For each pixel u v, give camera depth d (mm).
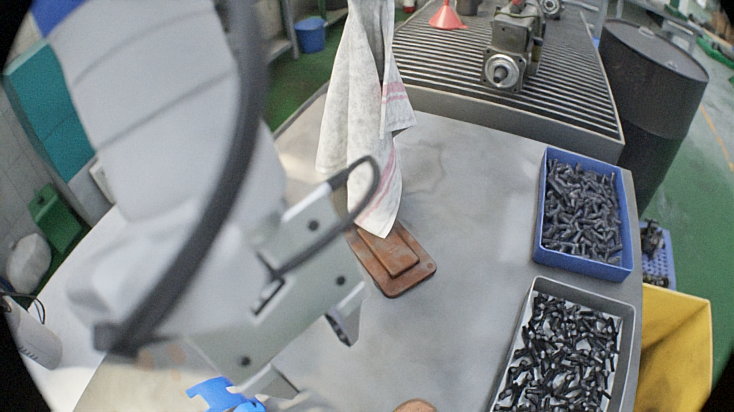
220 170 66
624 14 2627
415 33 1037
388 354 381
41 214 1277
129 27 80
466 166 596
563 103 742
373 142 409
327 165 498
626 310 359
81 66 78
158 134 96
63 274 582
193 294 72
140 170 97
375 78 377
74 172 1094
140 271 75
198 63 101
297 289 161
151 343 83
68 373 413
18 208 1285
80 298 82
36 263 1268
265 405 335
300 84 2538
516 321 396
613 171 540
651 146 1109
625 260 423
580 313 384
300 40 2856
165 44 90
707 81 842
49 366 397
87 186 1178
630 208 506
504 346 375
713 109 2370
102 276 78
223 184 66
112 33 77
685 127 1008
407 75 852
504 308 411
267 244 146
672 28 1955
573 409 290
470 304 420
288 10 2511
